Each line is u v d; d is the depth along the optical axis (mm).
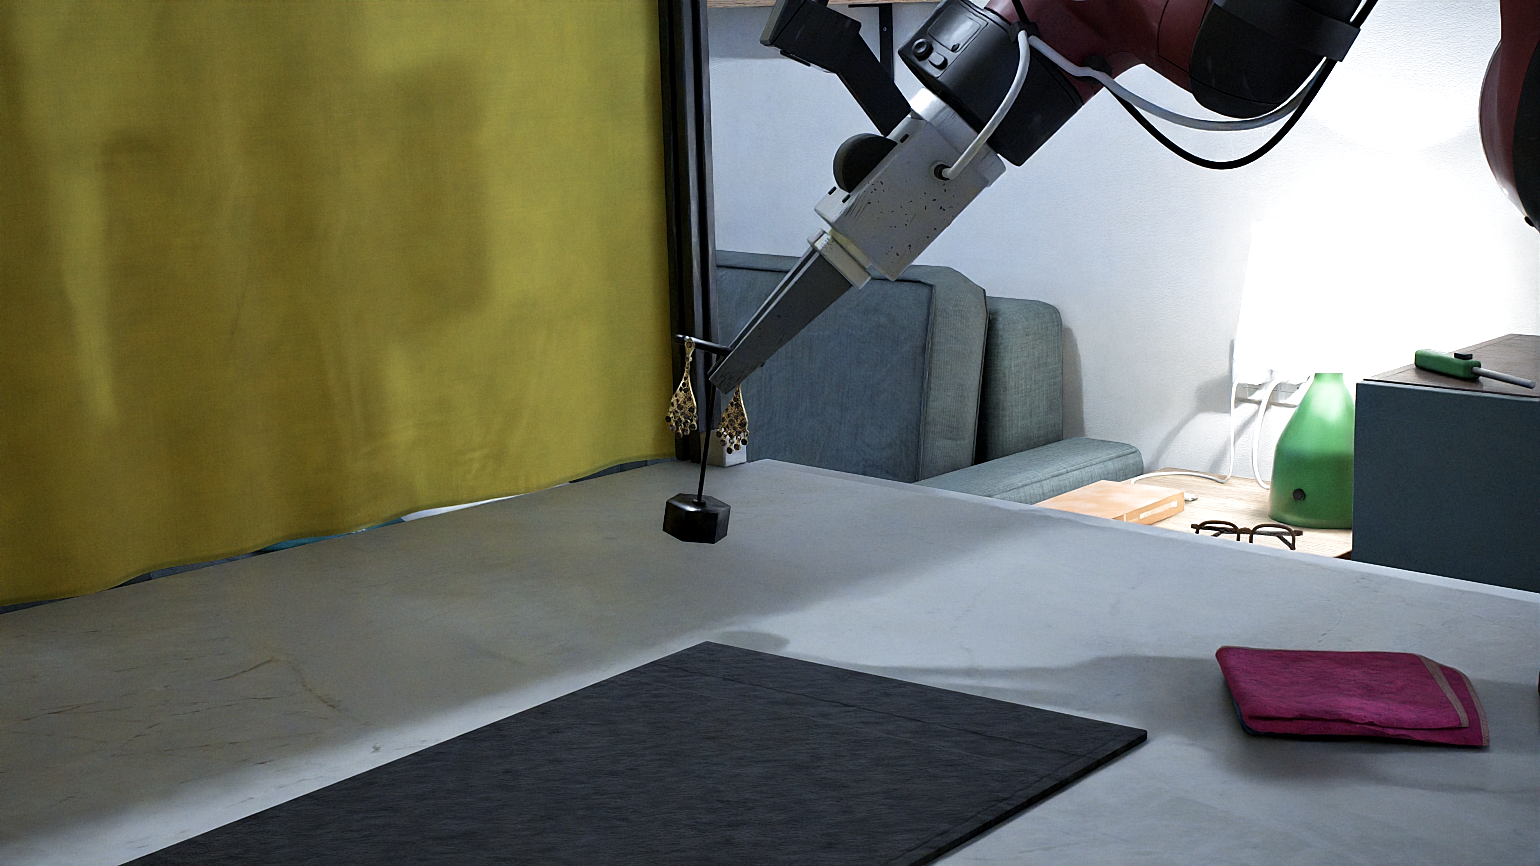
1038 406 3199
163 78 1487
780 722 1159
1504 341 2736
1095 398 3257
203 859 994
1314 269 2673
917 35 1295
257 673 1288
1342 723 1104
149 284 1505
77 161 1449
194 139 1506
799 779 1073
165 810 1069
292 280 1579
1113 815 1025
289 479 1605
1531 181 938
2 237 1414
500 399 1718
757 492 1722
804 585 1444
